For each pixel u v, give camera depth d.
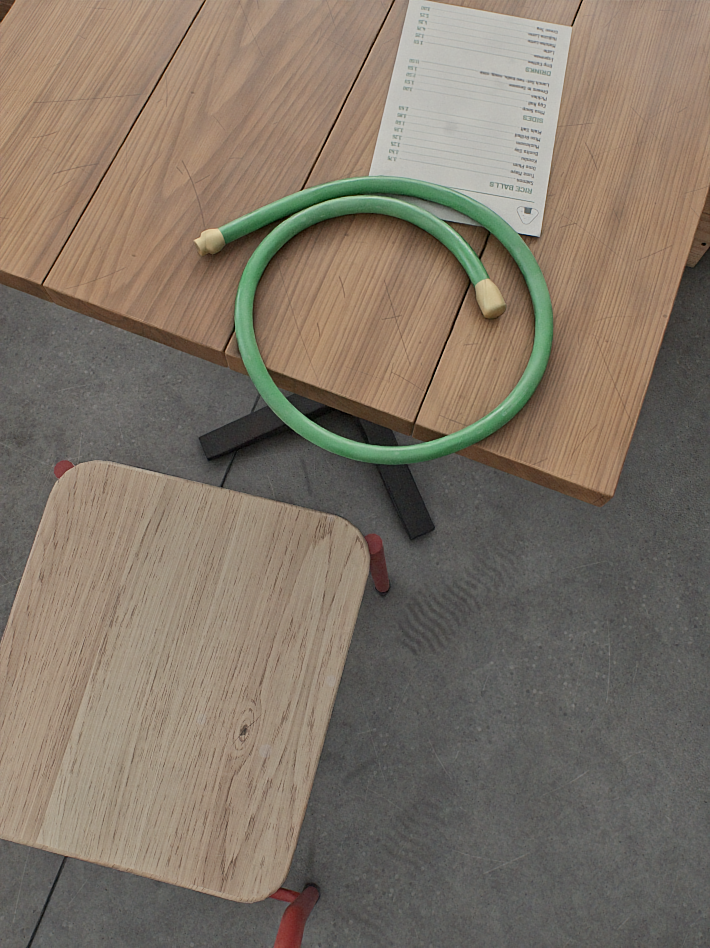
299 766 0.794
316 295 0.623
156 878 0.764
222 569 0.849
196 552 0.853
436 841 1.195
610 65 0.690
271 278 0.627
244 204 0.646
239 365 0.620
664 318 0.621
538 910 1.171
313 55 0.689
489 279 0.613
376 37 0.699
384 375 0.605
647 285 0.629
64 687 0.812
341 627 0.833
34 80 0.678
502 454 0.588
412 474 1.358
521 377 0.597
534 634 1.284
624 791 1.219
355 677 1.262
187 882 0.763
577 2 0.710
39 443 1.365
